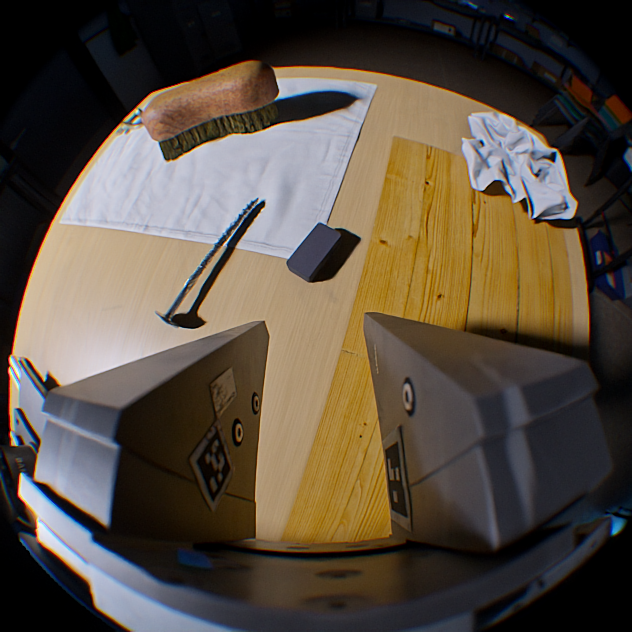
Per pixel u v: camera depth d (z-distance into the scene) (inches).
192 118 7.41
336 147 8.41
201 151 9.02
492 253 6.97
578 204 40.55
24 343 7.73
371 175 7.99
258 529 5.53
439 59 61.51
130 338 7.18
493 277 6.78
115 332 7.28
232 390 2.69
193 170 8.72
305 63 60.04
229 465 2.24
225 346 2.67
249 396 3.27
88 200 9.42
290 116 9.16
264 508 5.72
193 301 7.30
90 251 8.38
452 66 59.63
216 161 8.72
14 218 27.76
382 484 5.66
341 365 6.51
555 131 49.38
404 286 6.89
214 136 9.16
